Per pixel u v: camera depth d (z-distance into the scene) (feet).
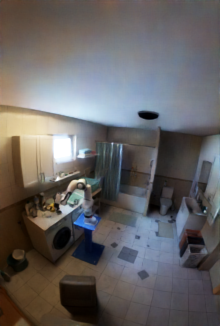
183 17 0.471
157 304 2.945
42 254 5.358
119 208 11.781
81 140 9.264
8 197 4.320
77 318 2.268
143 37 0.922
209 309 1.926
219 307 1.804
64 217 5.496
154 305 2.919
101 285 4.132
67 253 5.904
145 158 12.267
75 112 6.131
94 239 7.434
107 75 2.093
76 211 6.653
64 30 0.801
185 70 1.417
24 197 5.203
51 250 4.862
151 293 3.598
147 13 0.542
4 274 2.871
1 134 3.680
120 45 1.141
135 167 12.666
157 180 12.163
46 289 3.309
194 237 5.753
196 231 6.349
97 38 1.008
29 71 1.630
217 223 4.634
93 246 6.753
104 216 10.272
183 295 3.103
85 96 3.509
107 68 1.811
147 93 2.847
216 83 1.410
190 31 0.612
